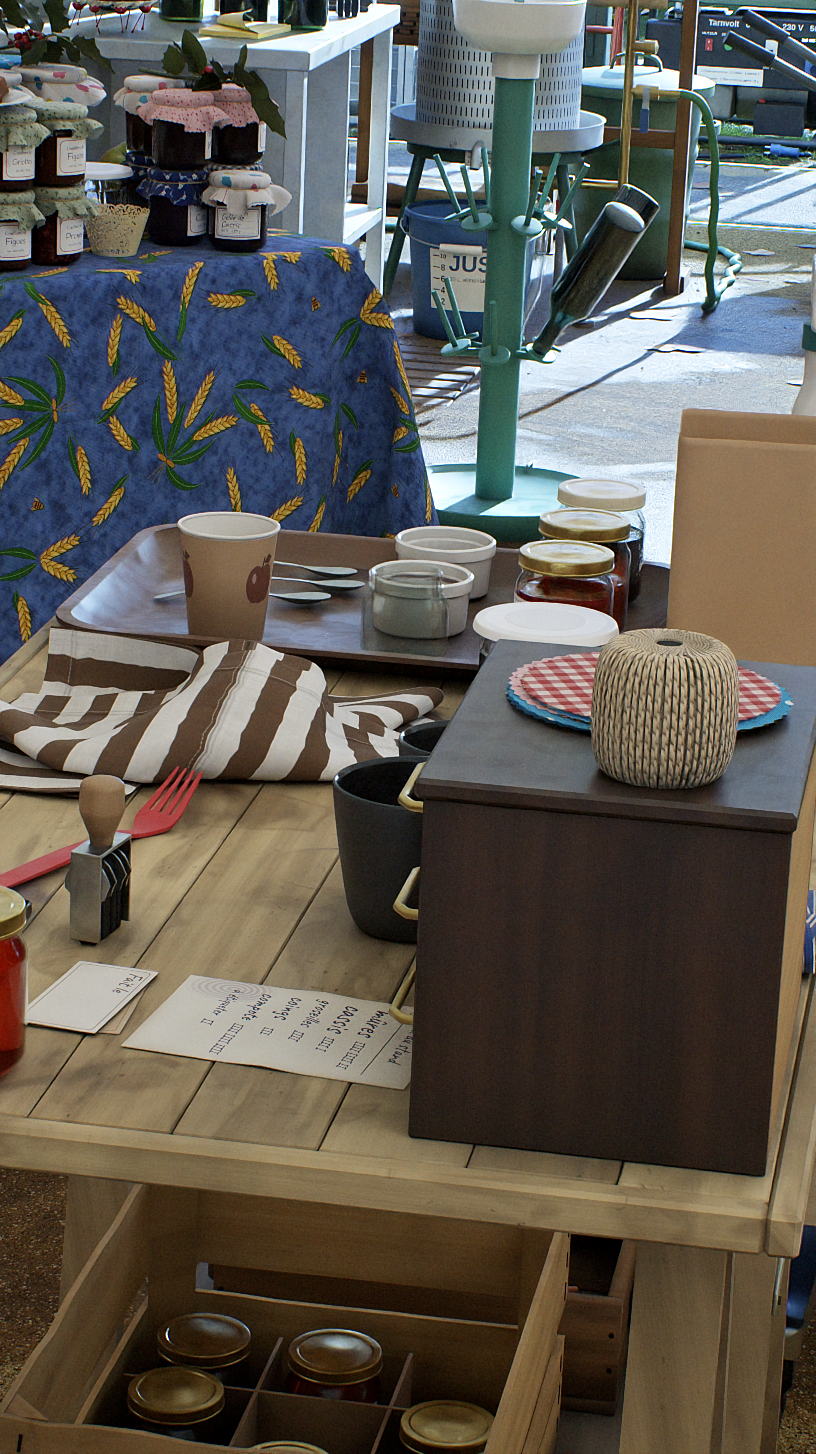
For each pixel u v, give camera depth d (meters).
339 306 4.080
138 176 4.105
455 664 2.352
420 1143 1.650
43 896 1.950
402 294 8.039
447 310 7.493
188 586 2.430
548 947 1.615
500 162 5.825
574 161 7.693
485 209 5.937
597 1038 1.623
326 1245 2.466
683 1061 1.619
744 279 8.424
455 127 7.554
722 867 1.588
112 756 2.124
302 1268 2.475
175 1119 1.665
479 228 5.796
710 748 1.592
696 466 2.187
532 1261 2.432
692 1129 1.628
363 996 1.825
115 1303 2.372
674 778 1.593
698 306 8.049
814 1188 1.764
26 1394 2.153
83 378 3.845
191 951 1.878
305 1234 2.467
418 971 1.630
